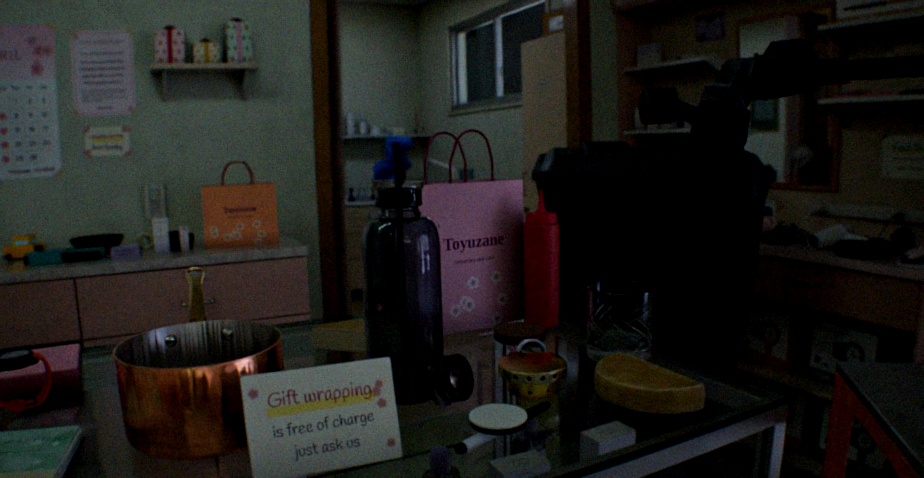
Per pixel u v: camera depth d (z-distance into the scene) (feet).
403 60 18.103
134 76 6.771
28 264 5.583
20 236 6.053
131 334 5.882
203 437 1.742
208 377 1.730
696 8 8.971
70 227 6.657
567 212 5.438
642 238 5.384
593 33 9.465
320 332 2.813
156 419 1.723
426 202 2.889
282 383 1.707
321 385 1.744
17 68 6.191
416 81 18.361
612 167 5.320
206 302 6.022
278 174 7.655
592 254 5.502
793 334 6.891
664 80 9.752
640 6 9.073
